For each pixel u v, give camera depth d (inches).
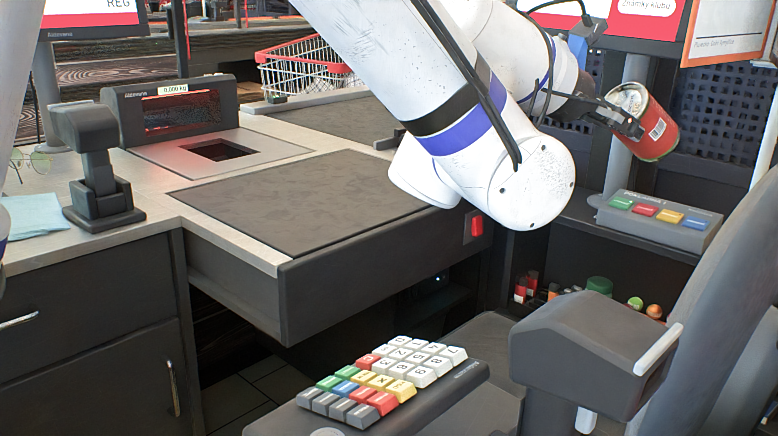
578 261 49.21
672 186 49.81
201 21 164.84
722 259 19.05
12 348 33.16
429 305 65.34
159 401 41.05
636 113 34.15
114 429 39.10
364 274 36.53
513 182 22.97
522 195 23.35
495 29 26.77
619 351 14.63
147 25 48.87
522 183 23.14
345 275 35.30
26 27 21.25
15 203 37.97
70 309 34.91
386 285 38.44
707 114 46.70
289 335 33.30
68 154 49.41
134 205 39.45
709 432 24.80
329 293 34.72
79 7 45.21
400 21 19.46
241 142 54.09
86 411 37.29
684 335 18.84
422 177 28.78
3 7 20.14
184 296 40.06
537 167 23.12
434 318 67.62
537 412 17.28
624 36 36.97
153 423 41.20
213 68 139.28
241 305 36.37
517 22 27.70
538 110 30.96
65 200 39.95
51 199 39.29
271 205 40.07
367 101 72.54
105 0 46.45
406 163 29.15
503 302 48.48
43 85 48.29
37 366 34.44
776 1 33.92
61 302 34.42
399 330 60.67
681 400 19.95
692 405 20.95
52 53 48.53
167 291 39.28
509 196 23.14
